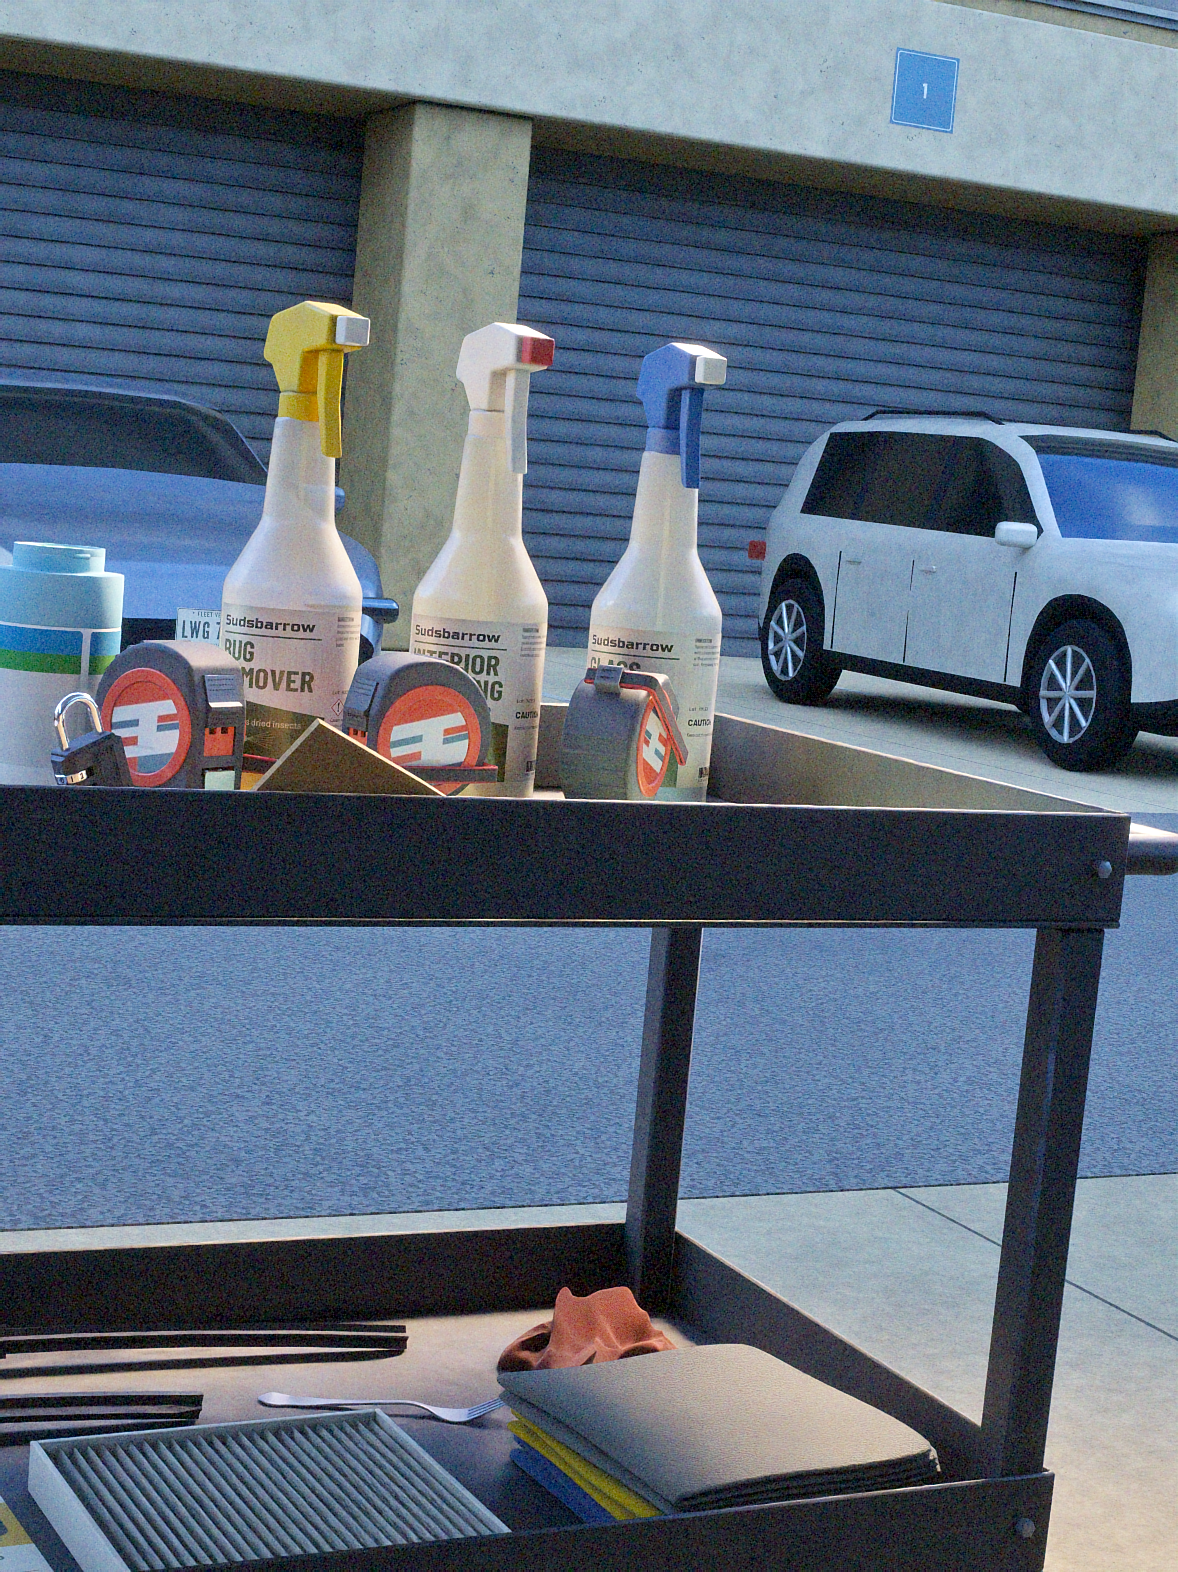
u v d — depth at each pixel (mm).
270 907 1189
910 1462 1448
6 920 1136
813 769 1699
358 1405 1618
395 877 1213
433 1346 1740
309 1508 1388
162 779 1473
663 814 1270
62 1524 1375
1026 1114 1420
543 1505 1484
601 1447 1427
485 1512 1393
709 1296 1810
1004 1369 1432
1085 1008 1406
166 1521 1369
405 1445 1490
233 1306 1747
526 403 1622
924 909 1345
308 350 1571
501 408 1640
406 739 1525
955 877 1351
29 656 1510
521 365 1605
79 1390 1600
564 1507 1483
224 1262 1740
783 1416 1481
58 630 1509
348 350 1564
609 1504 1420
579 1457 1457
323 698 1591
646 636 1685
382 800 1205
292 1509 1387
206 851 1171
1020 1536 1436
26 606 1507
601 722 1594
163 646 1471
